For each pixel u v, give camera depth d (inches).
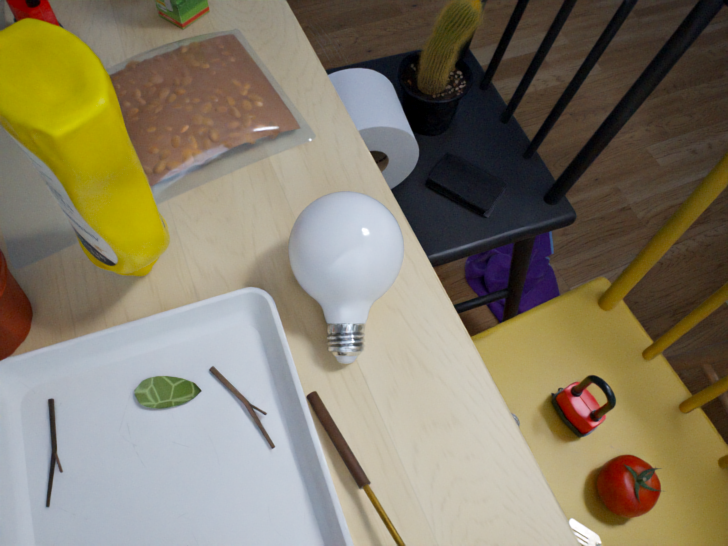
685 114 61.63
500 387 27.38
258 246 17.61
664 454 26.01
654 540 24.16
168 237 14.57
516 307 42.94
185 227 17.86
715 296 24.00
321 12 67.50
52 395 14.98
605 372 27.90
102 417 14.76
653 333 48.66
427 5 68.82
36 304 16.41
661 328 48.92
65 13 22.71
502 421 15.25
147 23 22.48
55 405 14.85
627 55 65.94
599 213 54.60
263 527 13.63
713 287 51.08
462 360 16.05
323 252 14.38
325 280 14.60
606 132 27.69
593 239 53.13
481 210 31.78
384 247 14.64
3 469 13.61
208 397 15.14
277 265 17.31
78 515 13.56
